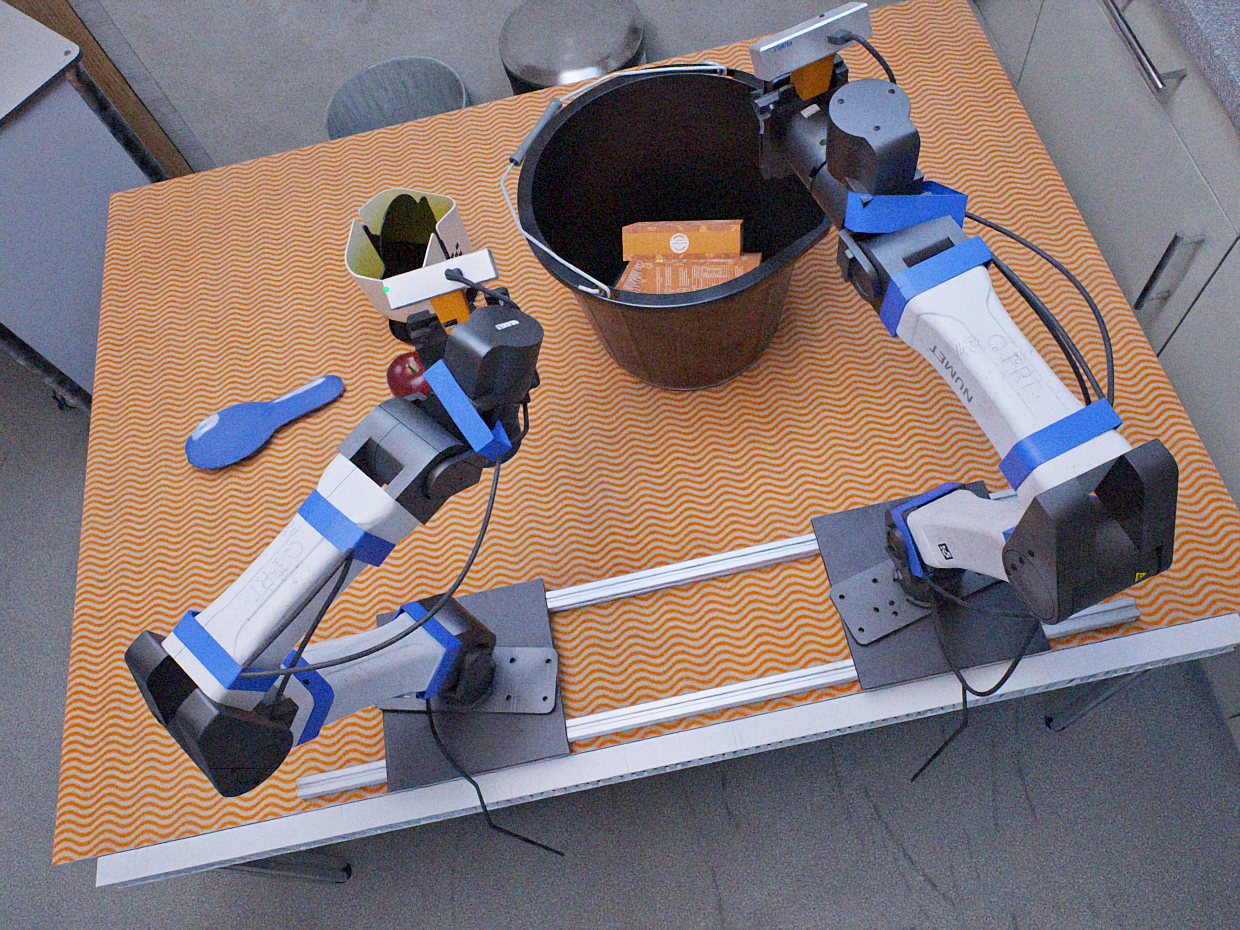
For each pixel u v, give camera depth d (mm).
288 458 1242
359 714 1078
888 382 1173
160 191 1492
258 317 1353
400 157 1455
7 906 1774
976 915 1557
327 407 1269
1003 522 741
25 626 2029
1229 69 1111
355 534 672
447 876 1693
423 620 664
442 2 1997
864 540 1061
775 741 1007
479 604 1089
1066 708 1579
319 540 675
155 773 1079
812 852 1631
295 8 1955
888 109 685
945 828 1620
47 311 1651
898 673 992
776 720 1016
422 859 1712
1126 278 1515
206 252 1422
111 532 1228
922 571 933
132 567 1201
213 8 1926
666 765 1014
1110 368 652
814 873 1617
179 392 1313
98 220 1641
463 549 1151
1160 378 1127
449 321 793
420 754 1022
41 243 1581
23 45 1490
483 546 1149
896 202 709
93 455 1286
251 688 668
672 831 1676
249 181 1476
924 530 878
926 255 706
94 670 1146
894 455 1129
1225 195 1229
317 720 773
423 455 685
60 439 2235
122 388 1330
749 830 1660
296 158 1484
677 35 2164
